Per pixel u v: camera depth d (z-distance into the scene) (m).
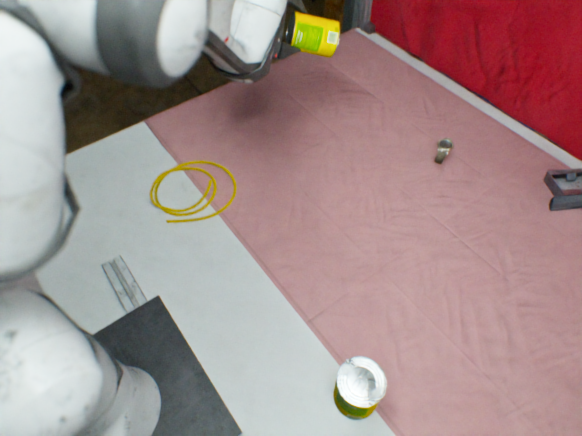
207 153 1.079
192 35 0.299
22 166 0.278
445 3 1.148
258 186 1.011
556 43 0.971
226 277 0.866
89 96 2.522
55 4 0.269
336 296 0.839
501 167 1.043
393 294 0.840
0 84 0.249
